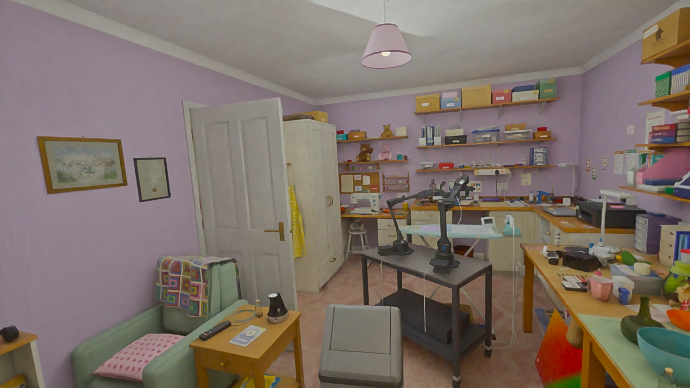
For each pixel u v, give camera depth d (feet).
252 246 7.688
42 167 4.955
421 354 7.382
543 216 9.496
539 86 11.265
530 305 7.891
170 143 7.227
